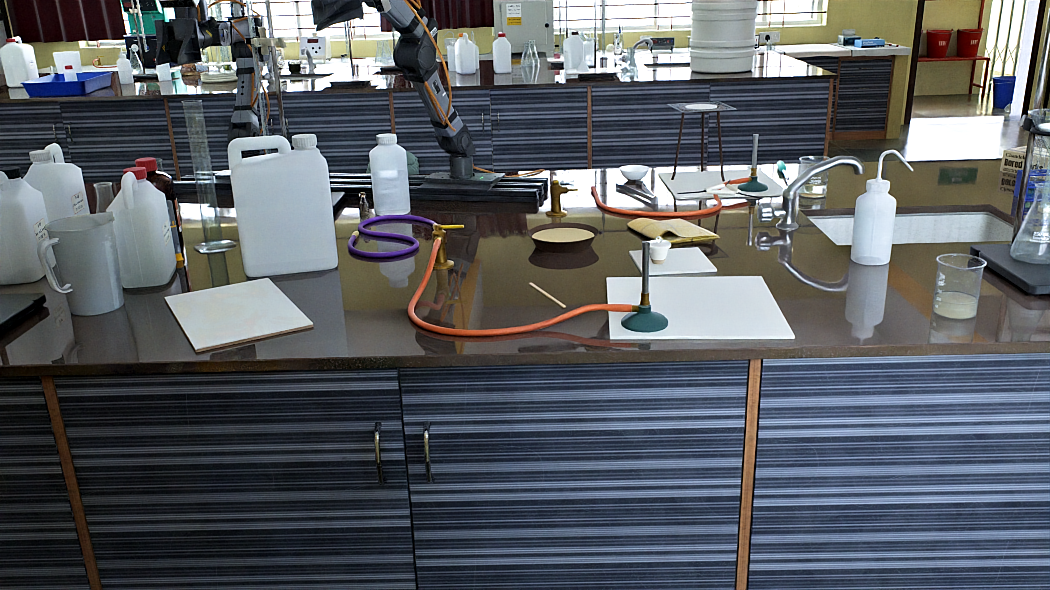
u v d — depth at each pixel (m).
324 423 1.531
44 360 1.482
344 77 5.047
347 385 1.506
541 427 1.529
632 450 1.542
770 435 1.529
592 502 1.579
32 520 1.606
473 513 1.590
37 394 1.519
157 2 7.543
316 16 1.905
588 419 1.522
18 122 4.884
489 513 1.589
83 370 1.469
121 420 1.534
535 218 2.220
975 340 1.442
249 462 1.559
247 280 1.837
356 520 1.598
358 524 1.601
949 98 9.723
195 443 1.548
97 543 1.621
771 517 1.585
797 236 2.008
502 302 1.671
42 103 4.847
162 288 1.806
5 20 7.986
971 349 1.437
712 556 1.615
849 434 1.526
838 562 1.616
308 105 4.832
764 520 1.587
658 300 1.639
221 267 1.924
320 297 1.728
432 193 2.428
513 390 1.505
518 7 7.402
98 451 1.555
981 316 1.536
